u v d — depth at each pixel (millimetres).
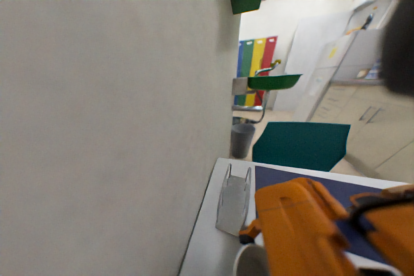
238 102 3328
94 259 56
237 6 328
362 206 86
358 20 2159
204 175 261
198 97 165
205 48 169
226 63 368
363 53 1384
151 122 82
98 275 59
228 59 399
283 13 2347
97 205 55
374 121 1044
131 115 66
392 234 62
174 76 102
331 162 527
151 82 77
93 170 51
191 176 177
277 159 609
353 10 2027
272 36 2335
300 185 137
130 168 70
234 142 1335
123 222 70
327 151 515
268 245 120
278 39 2591
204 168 253
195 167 191
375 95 1062
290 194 137
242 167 351
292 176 309
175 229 144
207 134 242
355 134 1197
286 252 106
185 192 161
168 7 84
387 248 66
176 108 112
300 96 2990
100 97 50
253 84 599
